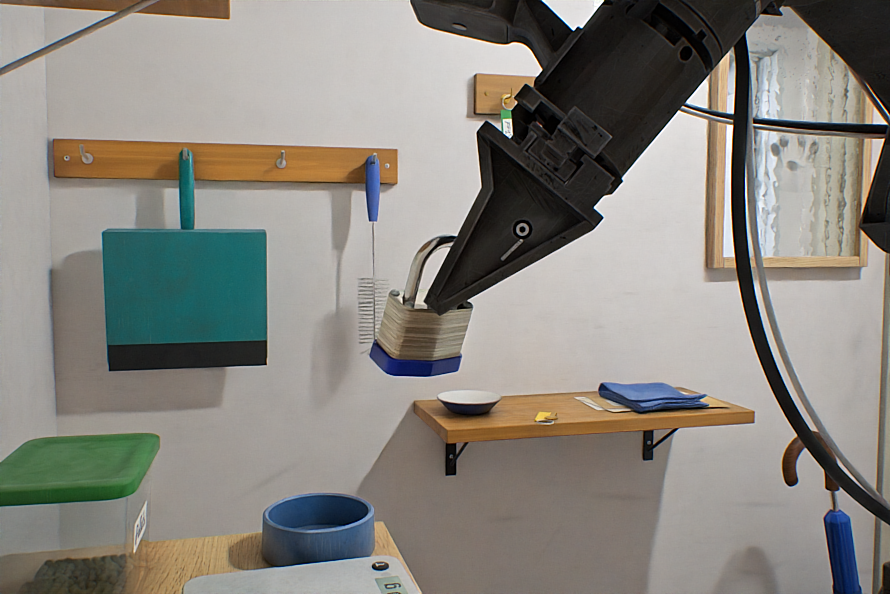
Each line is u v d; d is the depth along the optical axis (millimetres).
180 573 811
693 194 1471
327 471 1332
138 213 1231
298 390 1311
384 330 351
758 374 1531
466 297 334
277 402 1303
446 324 350
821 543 1595
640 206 1445
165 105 1230
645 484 1485
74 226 1209
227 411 1284
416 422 1365
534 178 307
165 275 1179
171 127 1234
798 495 1573
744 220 360
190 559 847
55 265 1206
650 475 1487
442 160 1346
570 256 1417
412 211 1339
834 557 1425
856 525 1613
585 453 1450
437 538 1389
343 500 922
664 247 1463
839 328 1571
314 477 1327
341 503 924
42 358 1138
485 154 308
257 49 1259
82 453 772
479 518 1406
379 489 1357
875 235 482
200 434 1276
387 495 1361
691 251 1477
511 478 1416
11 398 976
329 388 1324
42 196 1153
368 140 1313
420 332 345
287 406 1308
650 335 1467
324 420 1325
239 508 1299
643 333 1463
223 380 1279
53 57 1186
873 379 1600
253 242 1202
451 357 362
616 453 1466
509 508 1419
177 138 1238
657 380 1477
